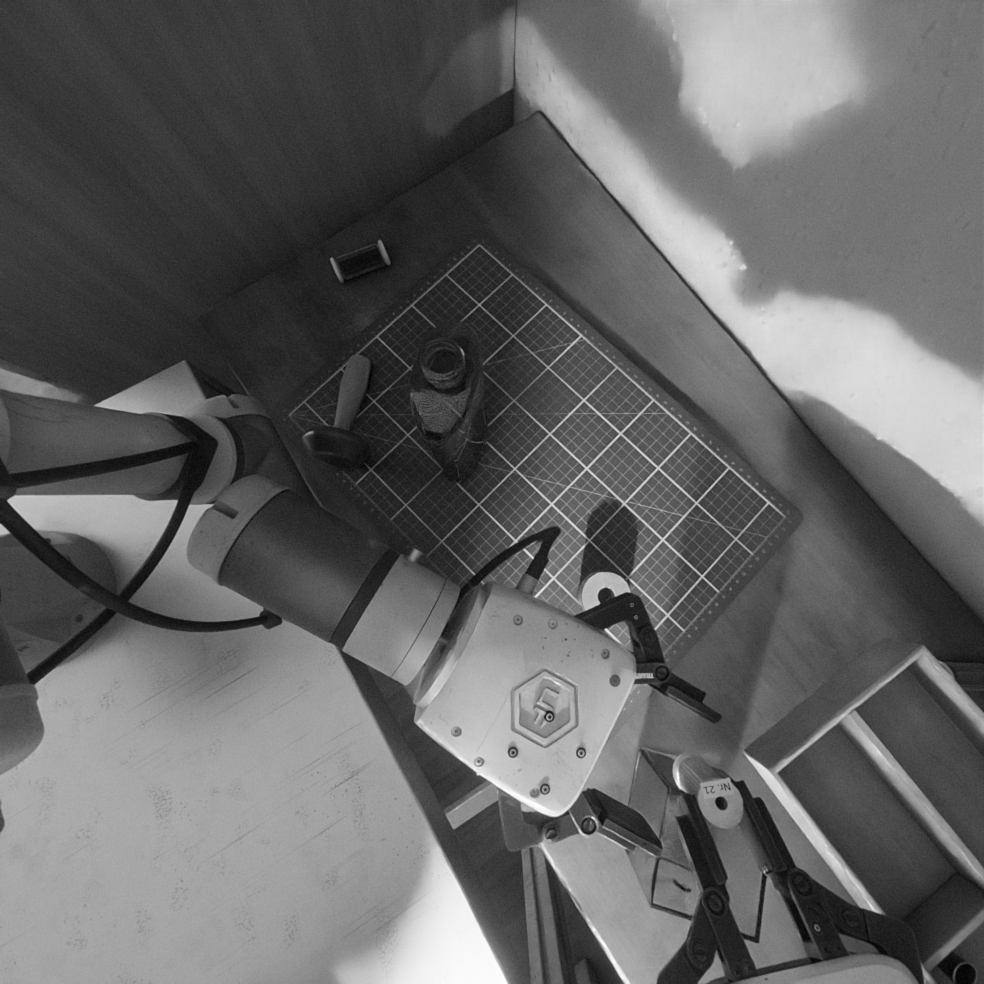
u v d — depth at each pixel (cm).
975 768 36.4
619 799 41.3
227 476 31.0
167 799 41.2
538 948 56.4
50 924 39.6
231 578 24.3
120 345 53.1
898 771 33.4
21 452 20.8
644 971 39.1
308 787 41.3
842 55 28.6
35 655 39.4
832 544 45.3
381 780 41.4
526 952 112.6
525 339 48.6
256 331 49.0
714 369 48.5
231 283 54.8
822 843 32.8
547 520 45.3
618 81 43.0
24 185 37.0
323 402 47.3
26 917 39.6
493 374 47.9
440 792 118.5
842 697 35.1
